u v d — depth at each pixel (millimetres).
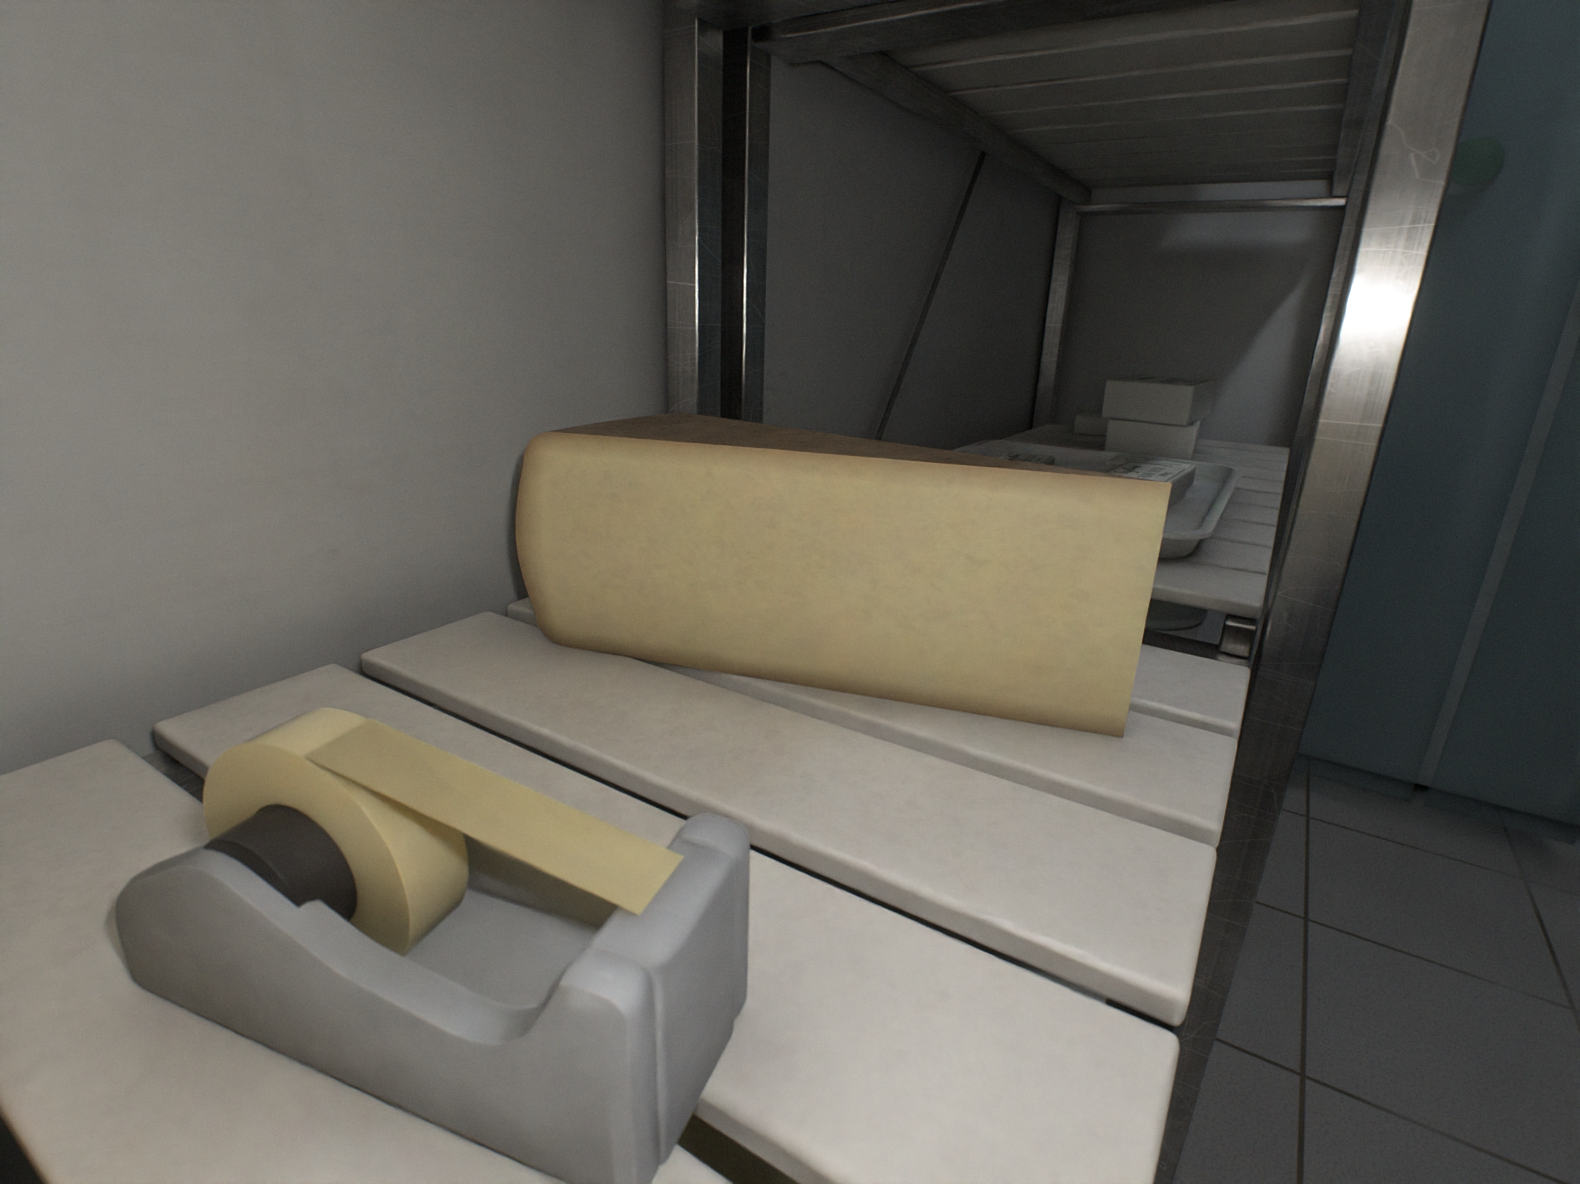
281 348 374
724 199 603
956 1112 177
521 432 503
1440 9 327
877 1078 184
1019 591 337
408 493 446
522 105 456
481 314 462
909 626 356
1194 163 1077
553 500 392
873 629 362
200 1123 167
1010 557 333
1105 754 329
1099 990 222
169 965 186
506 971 182
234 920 169
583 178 503
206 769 303
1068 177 1187
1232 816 461
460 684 371
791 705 375
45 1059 179
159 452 341
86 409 316
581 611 407
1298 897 1163
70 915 223
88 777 288
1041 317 1401
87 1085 174
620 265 545
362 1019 163
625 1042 138
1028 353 1377
